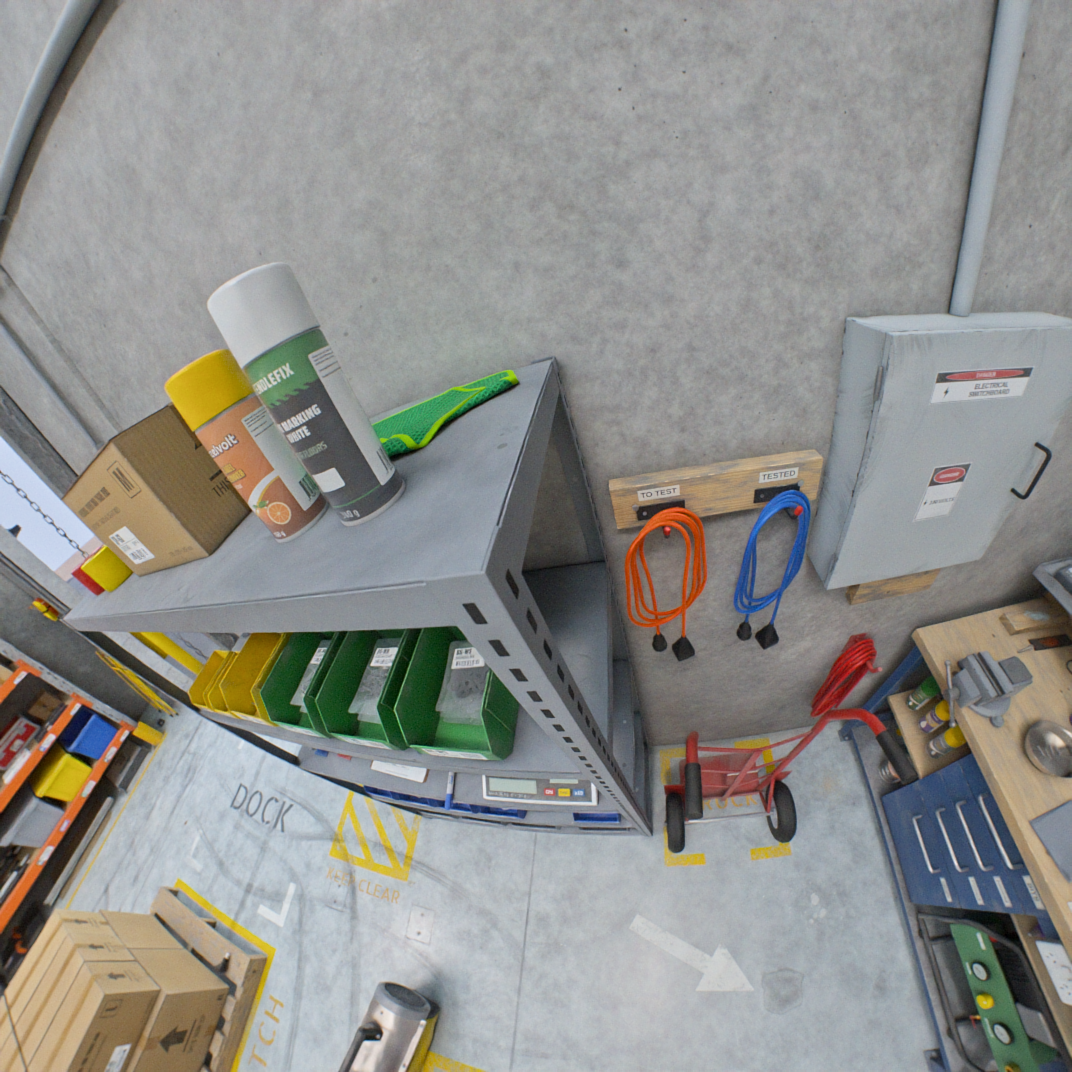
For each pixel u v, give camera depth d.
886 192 0.279
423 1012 0.797
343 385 0.230
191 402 0.203
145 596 0.345
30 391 0.529
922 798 0.768
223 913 1.251
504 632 0.216
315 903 1.306
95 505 0.314
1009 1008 0.327
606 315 0.462
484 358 0.519
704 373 0.502
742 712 1.330
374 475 0.262
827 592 0.804
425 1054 0.751
